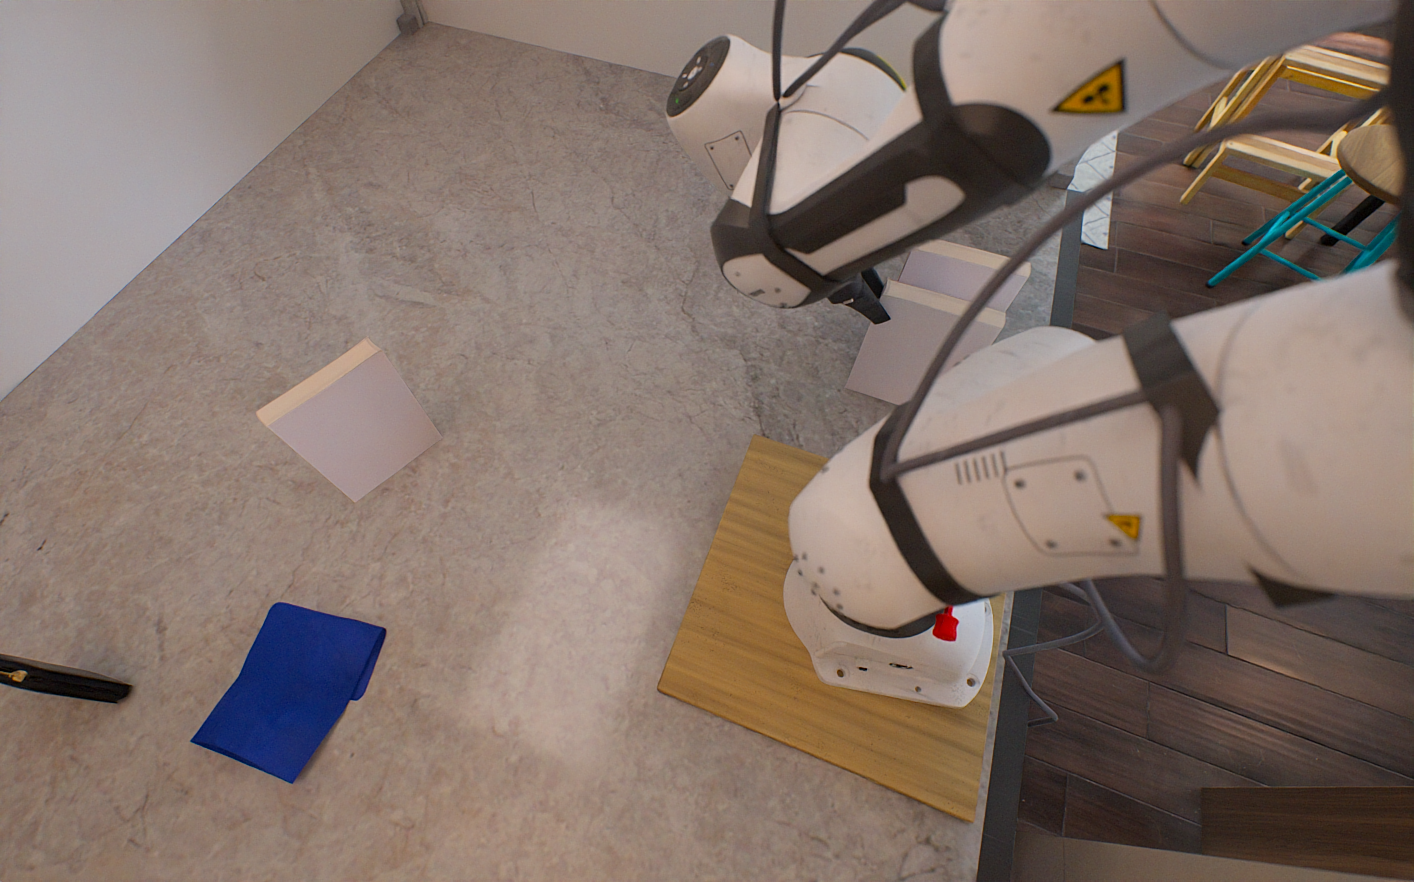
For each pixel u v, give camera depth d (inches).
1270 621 59.07
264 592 28.51
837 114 16.51
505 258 38.56
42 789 24.72
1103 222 84.80
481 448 32.08
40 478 31.39
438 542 29.63
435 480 31.21
